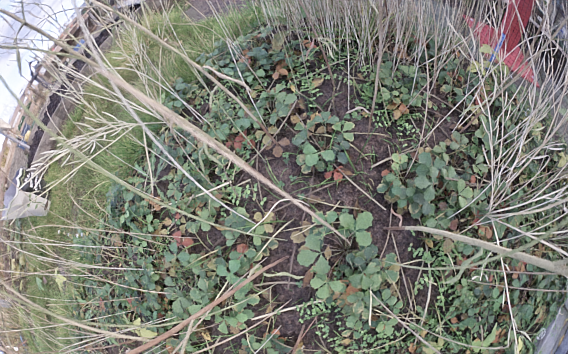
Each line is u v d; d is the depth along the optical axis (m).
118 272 0.552
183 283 0.462
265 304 0.455
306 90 0.609
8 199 0.616
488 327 0.268
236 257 0.432
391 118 0.506
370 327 0.355
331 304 0.405
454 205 0.363
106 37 1.156
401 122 0.493
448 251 0.338
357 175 0.509
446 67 0.489
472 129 0.416
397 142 0.500
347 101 0.563
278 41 0.650
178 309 0.409
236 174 0.590
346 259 0.438
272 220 0.500
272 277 0.480
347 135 0.486
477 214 0.340
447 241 0.343
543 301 0.174
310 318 0.419
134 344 0.471
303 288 0.449
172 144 0.588
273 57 0.610
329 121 0.468
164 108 0.223
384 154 0.505
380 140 0.511
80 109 1.222
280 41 0.646
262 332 0.425
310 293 0.443
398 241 0.429
